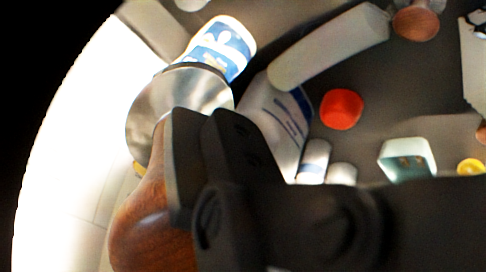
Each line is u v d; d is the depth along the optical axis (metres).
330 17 0.218
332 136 0.496
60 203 0.096
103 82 0.096
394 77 0.331
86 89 0.075
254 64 0.284
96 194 0.150
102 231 0.168
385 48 0.274
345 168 0.598
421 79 0.330
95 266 0.161
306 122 0.390
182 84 0.062
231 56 0.211
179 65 0.057
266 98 0.289
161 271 0.051
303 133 0.390
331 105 0.358
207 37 0.167
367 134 0.485
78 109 0.076
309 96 0.375
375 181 0.685
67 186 0.101
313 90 0.361
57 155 0.070
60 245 0.105
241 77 0.307
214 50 0.185
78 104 0.074
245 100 0.284
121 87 0.129
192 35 0.186
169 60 0.176
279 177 0.052
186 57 0.157
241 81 0.317
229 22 0.181
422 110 0.401
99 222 0.162
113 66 0.098
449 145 0.493
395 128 0.460
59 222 0.099
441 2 0.182
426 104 0.385
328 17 0.217
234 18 0.185
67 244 0.115
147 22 0.099
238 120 0.051
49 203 0.078
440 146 0.501
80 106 0.079
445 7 0.196
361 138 0.500
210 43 0.175
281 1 0.178
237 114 0.052
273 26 0.218
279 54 0.273
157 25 0.118
